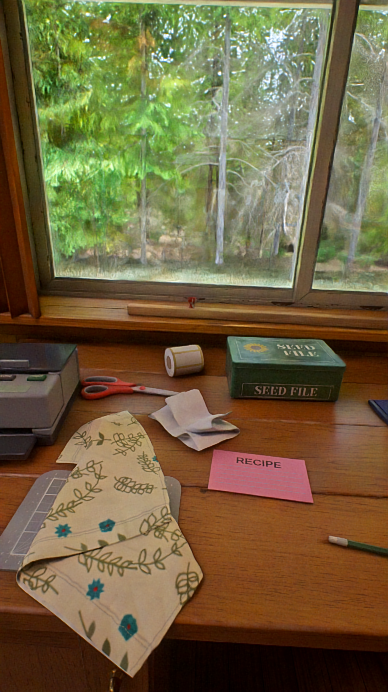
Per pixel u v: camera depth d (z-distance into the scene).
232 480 0.443
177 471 0.457
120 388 0.633
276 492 0.427
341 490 0.438
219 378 0.710
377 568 0.343
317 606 0.308
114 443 0.483
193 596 0.312
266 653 0.901
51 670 0.387
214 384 0.685
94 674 0.372
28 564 0.326
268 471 0.461
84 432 0.520
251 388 0.626
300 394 0.630
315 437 0.538
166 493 0.402
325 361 0.623
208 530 0.376
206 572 0.333
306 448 0.512
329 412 0.606
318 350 0.671
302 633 0.294
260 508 0.406
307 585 0.325
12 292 0.762
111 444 0.478
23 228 0.708
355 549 0.362
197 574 0.321
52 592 0.307
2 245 0.721
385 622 0.298
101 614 0.294
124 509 0.386
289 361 0.617
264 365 0.607
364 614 0.304
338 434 0.548
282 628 0.293
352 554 0.356
